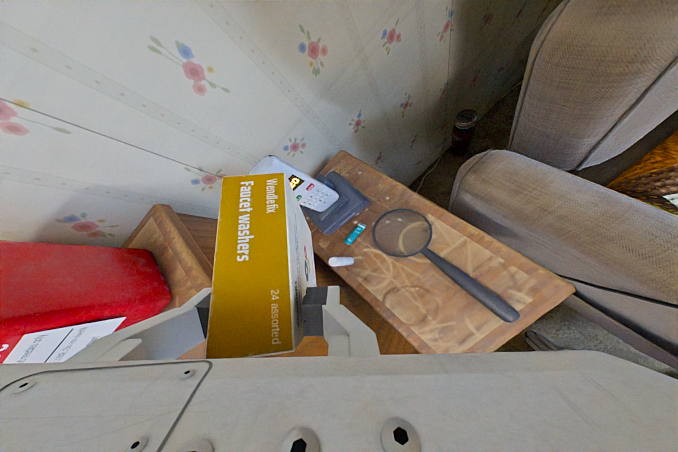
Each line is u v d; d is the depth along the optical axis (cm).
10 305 14.7
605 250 25.4
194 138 27.4
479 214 39.9
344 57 32.3
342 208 36.3
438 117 65.7
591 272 30.4
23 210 22.2
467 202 38.3
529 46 69.8
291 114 33.6
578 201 25.3
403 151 67.5
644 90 19.1
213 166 31.7
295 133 36.7
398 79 42.9
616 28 17.1
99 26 17.2
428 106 57.4
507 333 27.1
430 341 30.3
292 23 25.1
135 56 19.5
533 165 28.3
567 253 29.9
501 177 29.4
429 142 75.2
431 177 92.7
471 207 39.3
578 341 66.2
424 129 65.7
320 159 45.6
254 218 9.2
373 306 34.4
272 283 8.1
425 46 41.0
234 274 8.2
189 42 21.0
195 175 31.0
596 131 24.3
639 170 30.9
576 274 35.0
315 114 36.4
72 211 24.9
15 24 15.0
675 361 34.7
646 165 30.6
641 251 23.2
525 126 29.4
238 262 8.4
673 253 21.8
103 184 24.9
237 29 22.5
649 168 30.1
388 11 31.4
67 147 20.9
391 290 33.6
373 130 49.9
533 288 26.9
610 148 27.5
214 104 26.1
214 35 21.7
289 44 26.5
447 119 70.8
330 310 7.6
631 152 33.9
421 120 60.5
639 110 21.4
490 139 86.2
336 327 7.1
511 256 28.3
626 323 42.2
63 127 19.9
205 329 8.2
